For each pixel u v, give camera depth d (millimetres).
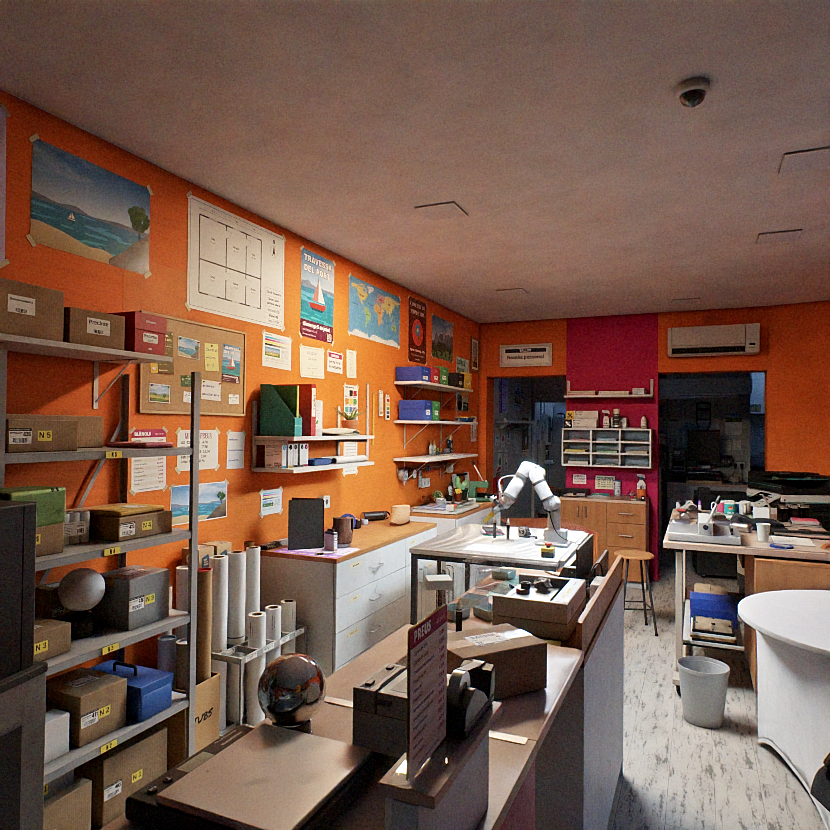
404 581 4321
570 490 7184
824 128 2663
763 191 3371
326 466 3970
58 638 2217
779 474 5940
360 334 4987
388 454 5446
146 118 2633
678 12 1933
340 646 3545
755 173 3136
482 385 7671
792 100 2440
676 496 8585
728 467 8990
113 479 2879
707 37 2054
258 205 3658
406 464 5784
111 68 2266
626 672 4260
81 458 2224
